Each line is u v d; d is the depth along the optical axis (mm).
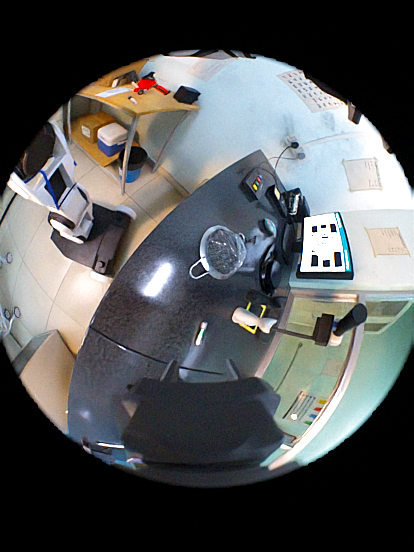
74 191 212
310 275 381
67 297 593
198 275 263
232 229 323
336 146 193
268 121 321
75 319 620
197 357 257
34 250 335
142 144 761
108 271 709
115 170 782
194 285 257
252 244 375
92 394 95
